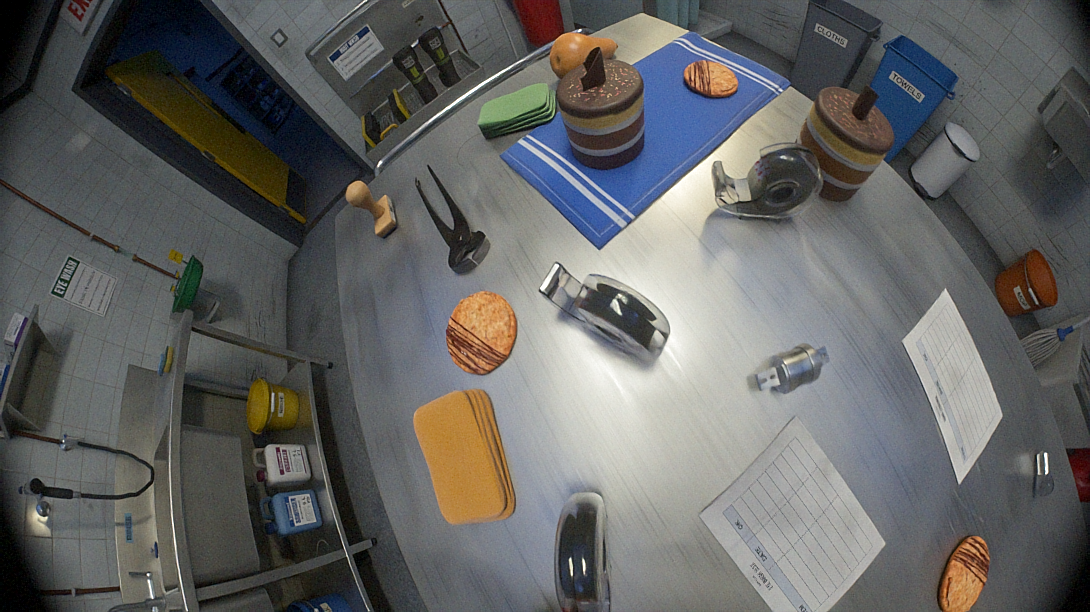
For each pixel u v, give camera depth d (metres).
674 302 0.223
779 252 0.211
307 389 1.189
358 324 0.309
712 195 0.247
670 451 0.185
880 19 0.672
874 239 0.183
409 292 0.302
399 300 0.302
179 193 1.043
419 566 0.192
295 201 2.147
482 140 0.363
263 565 0.708
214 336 0.785
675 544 0.159
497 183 0.323
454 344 0.248
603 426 0.205
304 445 1.075
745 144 0.257
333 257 1.810
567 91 0.236
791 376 0.154
